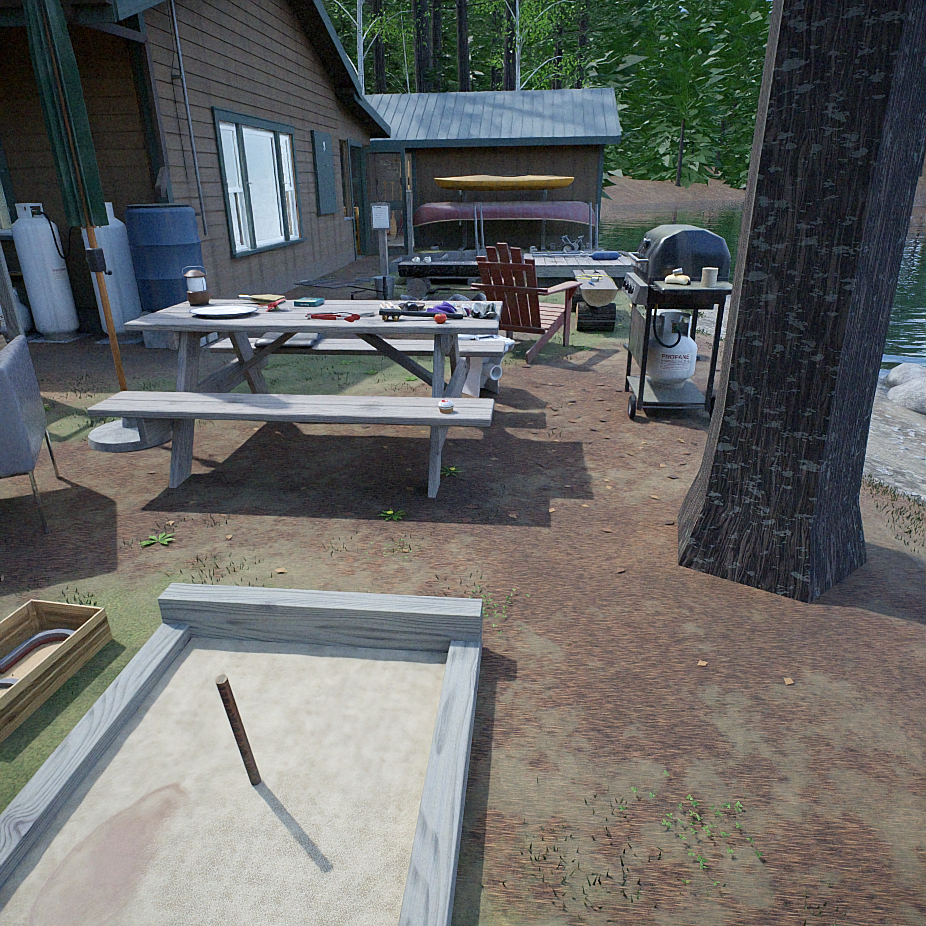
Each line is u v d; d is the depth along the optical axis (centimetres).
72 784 154.6
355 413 289.0
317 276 1049.3
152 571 252.0
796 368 214.2
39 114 597.0
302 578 246.3
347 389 473.8
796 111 192.5
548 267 898.4
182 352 327.1
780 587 232.4
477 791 159.0
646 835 147.8
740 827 147.9
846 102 185.3
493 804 155.7
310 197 1006.0
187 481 328.8
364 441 377.2
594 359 545.6
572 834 148.3
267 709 180.3
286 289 918.2
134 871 137.3
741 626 216.7
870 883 137.1
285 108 895.2
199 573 250.3
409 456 355.6
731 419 231.2
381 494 312.3
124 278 609.0
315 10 914.8
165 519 291.4
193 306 367.3
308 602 201.4
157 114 579.2
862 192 189.7
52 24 306.5
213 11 689.8
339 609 198.5
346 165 1220.8
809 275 203.8
